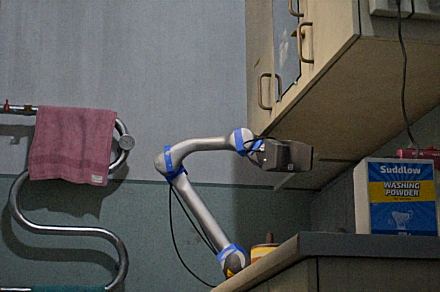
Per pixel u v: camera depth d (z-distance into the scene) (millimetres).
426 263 1795
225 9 3759
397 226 1835
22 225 3290
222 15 3750
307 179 3397
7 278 3317
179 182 2842
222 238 2754
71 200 3434
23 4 3589
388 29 2196
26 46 3549
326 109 2659
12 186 3316
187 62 3667
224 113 3645
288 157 2643
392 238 1780
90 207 3442
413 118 2742
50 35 3580
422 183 1865
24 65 3529
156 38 3666
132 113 3568
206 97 3646
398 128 2828
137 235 3452
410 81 2458
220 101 3654
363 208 1862
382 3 2171
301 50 2432
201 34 3710
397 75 2417
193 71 3663
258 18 2968
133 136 3546
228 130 3630
